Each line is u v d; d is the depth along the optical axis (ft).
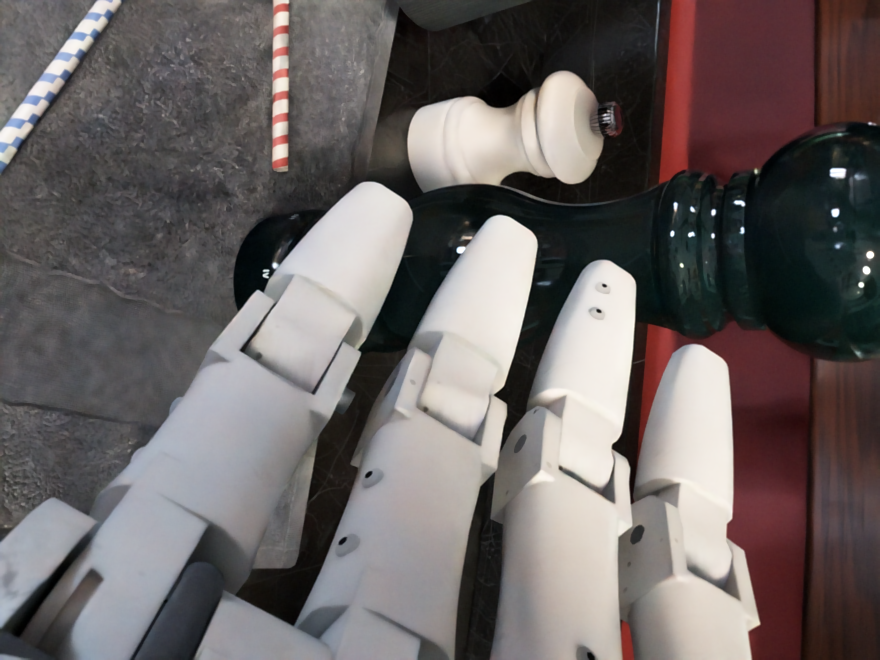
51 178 0.666
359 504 0.224
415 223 0.676
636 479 0.336
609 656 0.219
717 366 0.372
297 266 0.271
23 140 0.630
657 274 0.548
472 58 1.283
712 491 0.315
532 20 1.475
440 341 0.296
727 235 0.514
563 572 0.238
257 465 0.201
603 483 0.296
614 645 0.225
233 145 0.840
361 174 1.023
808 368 1.136
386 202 0.313
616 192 1.299
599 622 0.228
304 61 0.936
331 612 0.187
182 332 0.779
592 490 0.281
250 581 0.856
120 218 0.723
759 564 1.098
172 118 0.774
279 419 0.217
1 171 0.614
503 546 0.269
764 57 1.334
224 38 0.832
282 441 0.214
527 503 0.270
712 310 0.549
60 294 0.671
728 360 1.218
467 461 0.251
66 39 0.679
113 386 0.713
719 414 0.349
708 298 0.541
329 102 0.972
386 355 1.071
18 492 0.636
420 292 0.663
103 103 0.709
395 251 0.302
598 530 0.263
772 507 1.110
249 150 0.859
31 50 0.652
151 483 0.176
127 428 0.724
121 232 0.723
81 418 0.685
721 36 1.403
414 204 0.700
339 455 0.985
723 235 0.516
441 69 1.204
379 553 0.202
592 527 0.262
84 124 0.693
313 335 0.256
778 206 0.478
